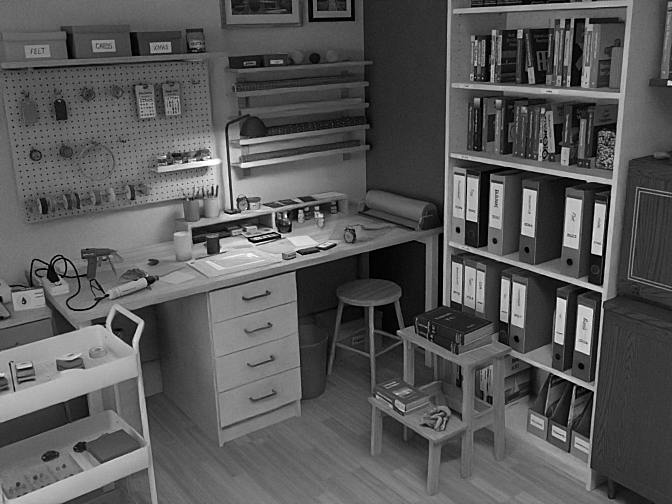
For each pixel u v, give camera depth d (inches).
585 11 105.32
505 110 110.95
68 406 125.76
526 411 122.58
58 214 119.35
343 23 145.10
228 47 131.82
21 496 78.27
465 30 112.60
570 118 101.20
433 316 111.93
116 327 131.46
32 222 117.24
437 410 108.77
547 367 108.80
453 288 123.28
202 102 129.70
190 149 130.40
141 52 115.78
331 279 158.31
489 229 113.36
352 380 141.66
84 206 121.56
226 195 138.48
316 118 146.49
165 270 116.04
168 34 117.33
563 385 114.20
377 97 148.88
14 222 117.02
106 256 124.44
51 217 118.80
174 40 118.28
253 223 142.14
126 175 124.58
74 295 106.11
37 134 114.61
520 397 124.42
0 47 106.06
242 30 132.67
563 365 106.71
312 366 132.58
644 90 91.38
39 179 116.34
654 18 89.16
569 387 113.40
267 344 120.22
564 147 102.96
